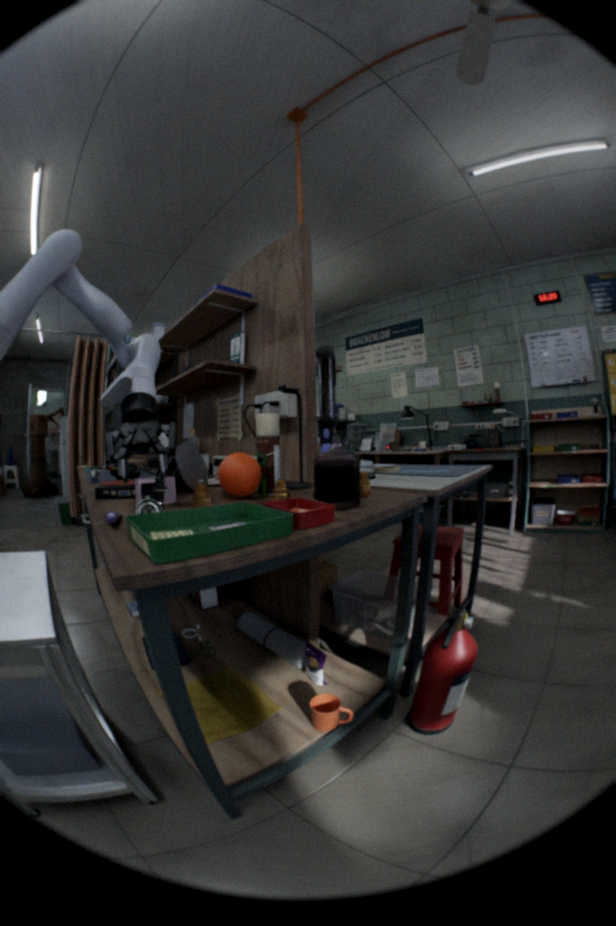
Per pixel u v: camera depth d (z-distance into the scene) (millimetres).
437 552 1085
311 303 1011
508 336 2577
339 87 887
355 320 4090
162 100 843
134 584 244
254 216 2124
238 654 803
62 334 4004
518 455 2241
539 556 1564
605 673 376
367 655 974
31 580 377
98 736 232
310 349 994
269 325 1123
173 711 245
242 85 854
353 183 1734
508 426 2604
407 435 3496
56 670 237
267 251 1160
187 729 247
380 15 339
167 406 1852
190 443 780
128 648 728
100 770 212
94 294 514
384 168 1544
